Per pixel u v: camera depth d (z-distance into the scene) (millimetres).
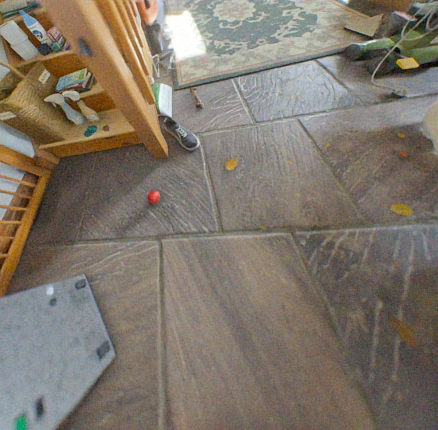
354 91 963
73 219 947
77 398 429
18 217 921
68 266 811
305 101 1006
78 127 1123
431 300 501
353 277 564
